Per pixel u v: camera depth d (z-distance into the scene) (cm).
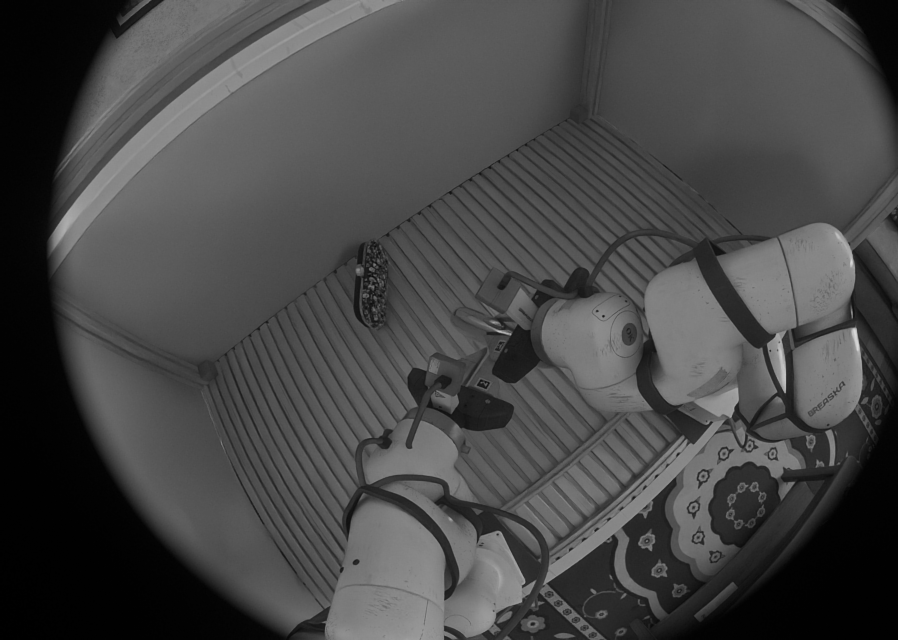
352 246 86.7
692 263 29.9
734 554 95.5
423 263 87.2
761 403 38.7
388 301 83.4
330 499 62.4
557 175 96.5
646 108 89.1
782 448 115.2
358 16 25.0
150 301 53.9
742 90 61.5
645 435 65.1
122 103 28.8
